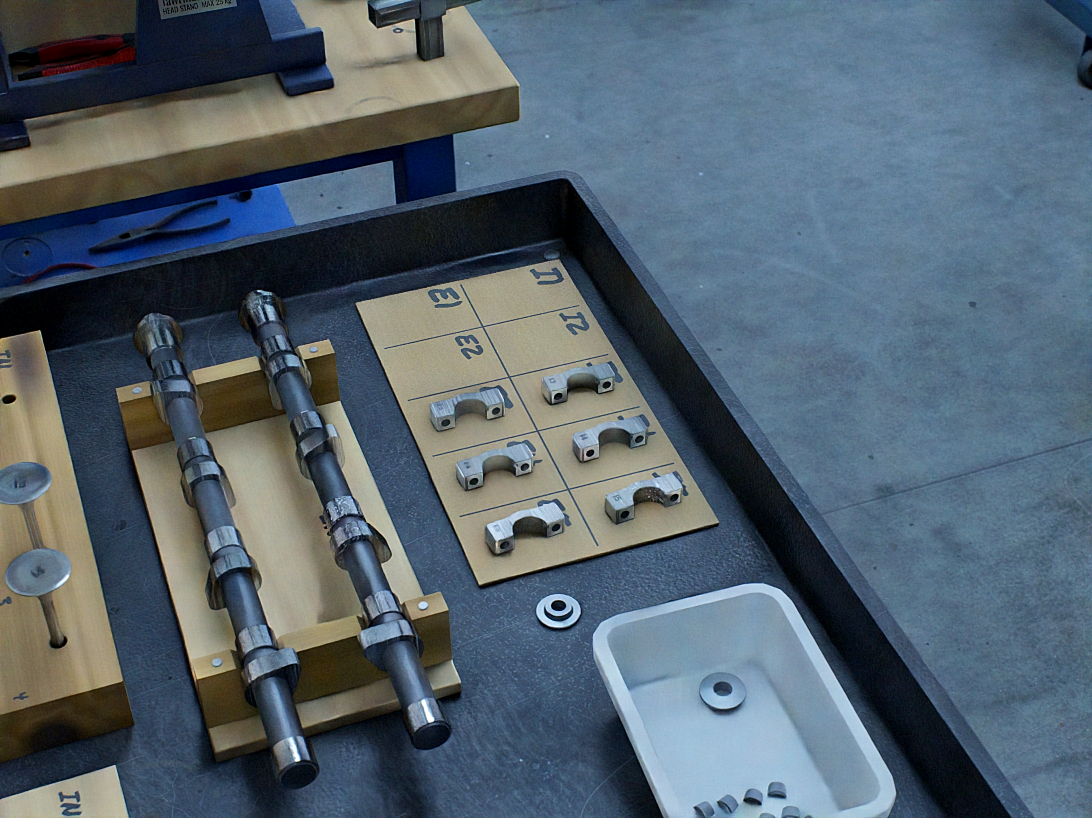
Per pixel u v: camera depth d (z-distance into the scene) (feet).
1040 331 8.916
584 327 4.840
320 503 4.275
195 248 4.812
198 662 3.671
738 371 8.701
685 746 3.730
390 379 4.679
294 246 4.881
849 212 9.763
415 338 4.814
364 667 3.797
